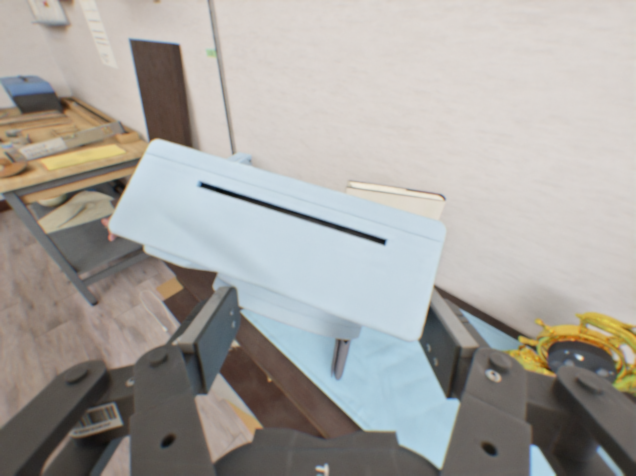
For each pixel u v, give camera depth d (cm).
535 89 32.1
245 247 9.6
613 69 27.4
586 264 36.5
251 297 11.7
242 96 69.5
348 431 33.3
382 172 51.7
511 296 45.6
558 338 33.0
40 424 5.5
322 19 45.9
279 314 11.4
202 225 9.9
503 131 36.1
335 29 45.2
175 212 10.1
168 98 88.9
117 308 138.7
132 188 10.5
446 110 39.5
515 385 6.3
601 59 27.6
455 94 37.9
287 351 40.8
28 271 156.6
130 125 143.0
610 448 5.1
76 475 6.2
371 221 9.4
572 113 30.9
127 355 119.1
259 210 9.8
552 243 38.1
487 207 41.8
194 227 9.9
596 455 6.5
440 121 40.8
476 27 33.1
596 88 28.8
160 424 5.0
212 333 9.0
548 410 6.2
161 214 10.2
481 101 36.2
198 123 91.8
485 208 42.1
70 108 178.0
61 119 158.4
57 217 161.5
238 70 66.0
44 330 127.0
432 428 33.4
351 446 5.2
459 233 46.8
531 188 36.8
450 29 34.9
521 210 38.9
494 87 34.6
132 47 93.9
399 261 9.0
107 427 6.7
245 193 10.0
